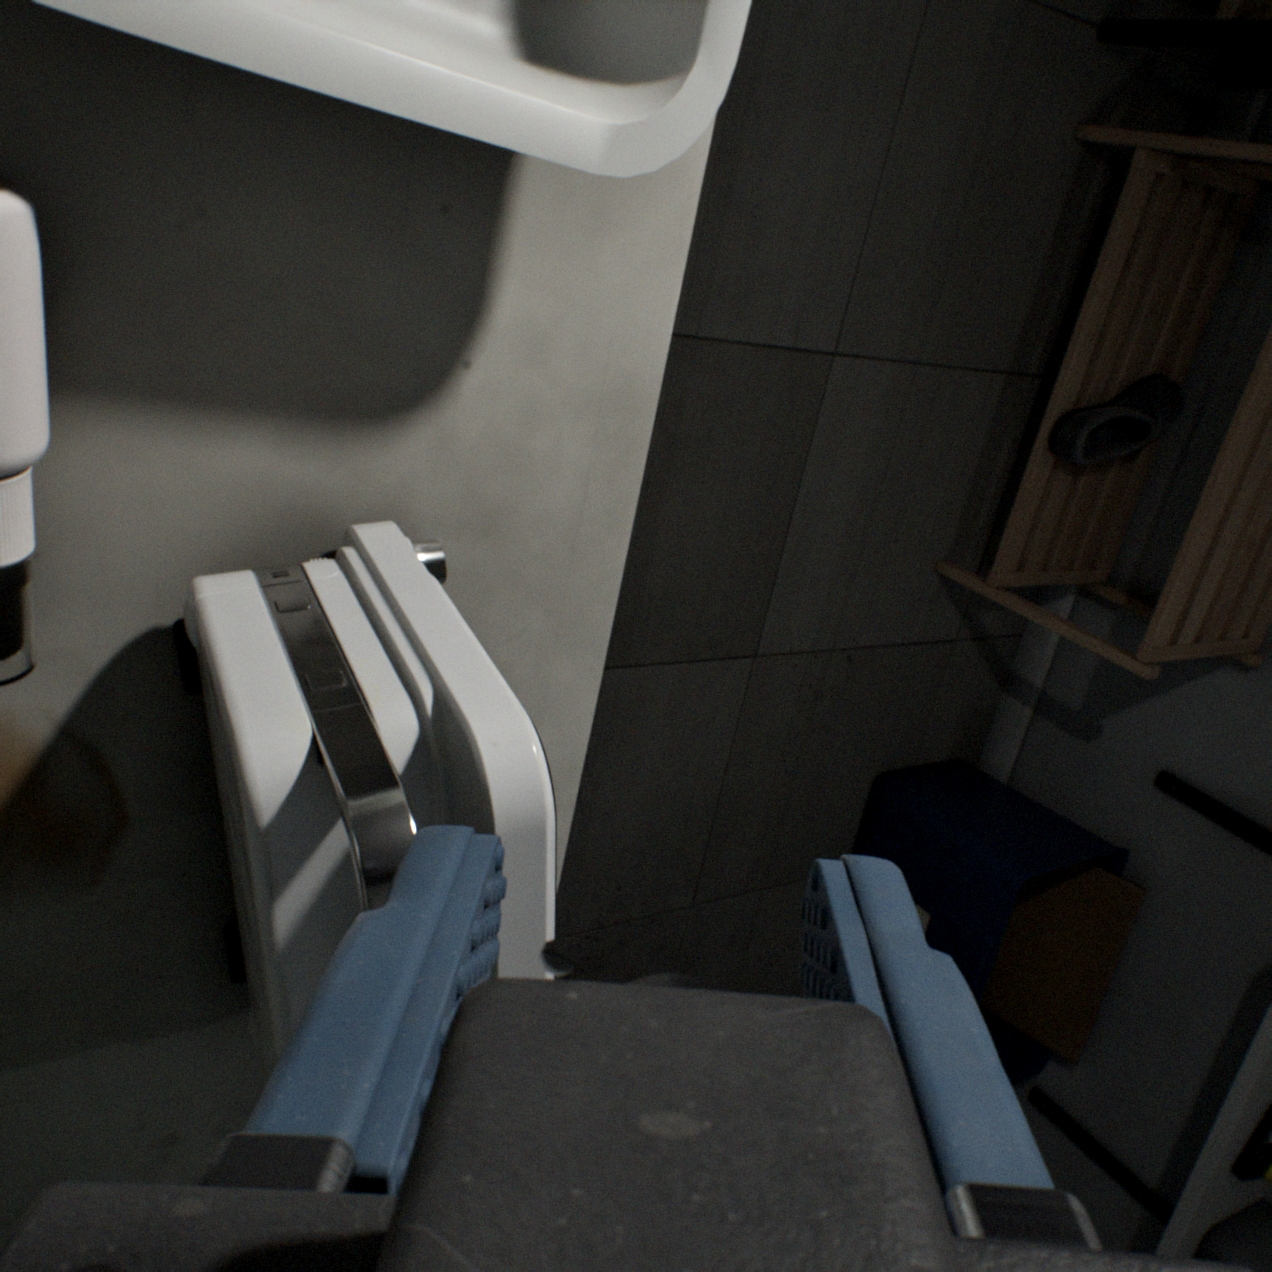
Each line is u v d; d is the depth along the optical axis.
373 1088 0.096
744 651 1.739
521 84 0.253
